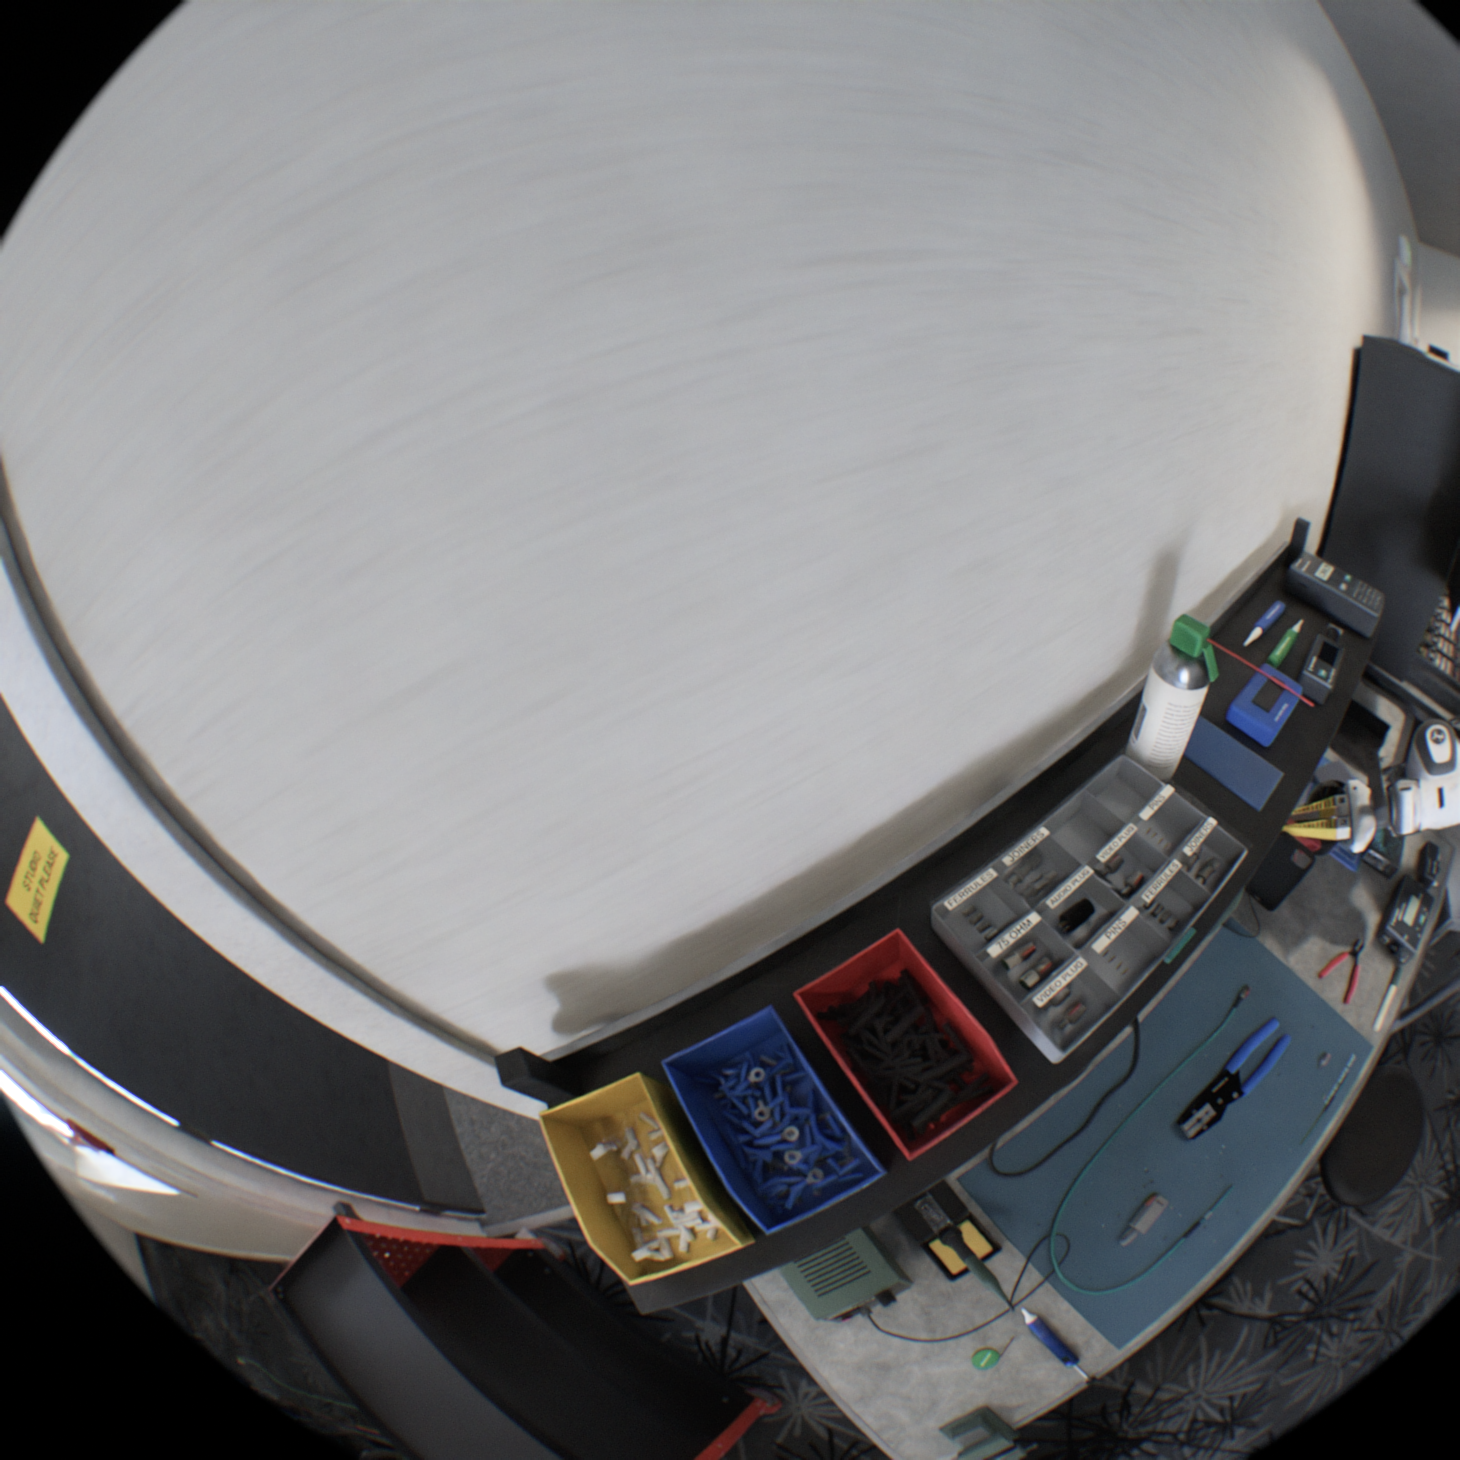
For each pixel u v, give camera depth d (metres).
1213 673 0.441
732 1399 0.480
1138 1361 0.385
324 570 0.193
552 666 0.281
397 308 0.160
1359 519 1.038
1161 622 0.666
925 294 0.278
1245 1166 0.378
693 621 0.313
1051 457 0.398
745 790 0.401
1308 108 0.336
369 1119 0.871
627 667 0.305
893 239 0.251
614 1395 0.353
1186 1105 0.493
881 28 0.168
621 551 0.271
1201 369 0.458
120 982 0.343
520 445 0.220
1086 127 0.251
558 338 0.205
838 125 0.200
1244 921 0.677
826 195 0.222
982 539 0.401
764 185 0.206
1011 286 0.301
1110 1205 0.418
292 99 0.069
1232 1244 0.288
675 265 0.212
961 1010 0.362
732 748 0.375
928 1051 0.375
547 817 0.324
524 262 0.179
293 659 0.199
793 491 0.304
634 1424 0.287
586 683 0.296
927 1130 0.336
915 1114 0.338
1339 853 0.686
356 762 0.240
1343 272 0.636
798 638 0.358
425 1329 0.267
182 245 0.076
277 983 0.240
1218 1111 0.456
